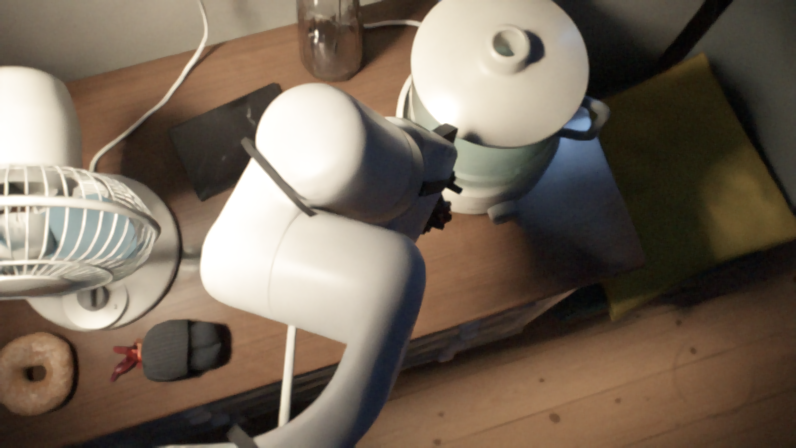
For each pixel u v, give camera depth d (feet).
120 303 3.072
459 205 3.113
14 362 3.005
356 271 1.603
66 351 3.049
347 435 1.576
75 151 2.477
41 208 2.676
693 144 4.653
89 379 3.085
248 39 3.449
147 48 3.475
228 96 3.383
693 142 4.658
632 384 5.921
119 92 3.366
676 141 4.622
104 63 3.483
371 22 3.493
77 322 3.048
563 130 2.946
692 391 5.929
